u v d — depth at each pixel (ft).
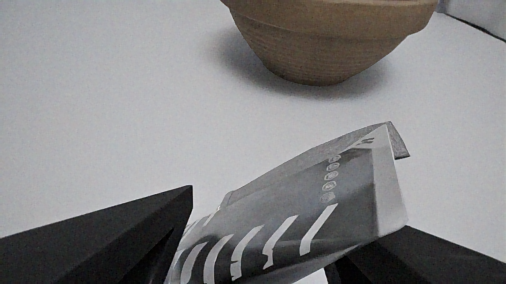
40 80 1.139
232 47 1.570
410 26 0.986
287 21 0.939
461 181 0.922
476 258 0.172
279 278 0.210
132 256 0.201
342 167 0.274
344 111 1.178
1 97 1.031
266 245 0.221
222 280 0.240
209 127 1.012
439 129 1.142
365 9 0.883
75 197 0.738
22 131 0.906
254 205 0.304
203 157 0.894
